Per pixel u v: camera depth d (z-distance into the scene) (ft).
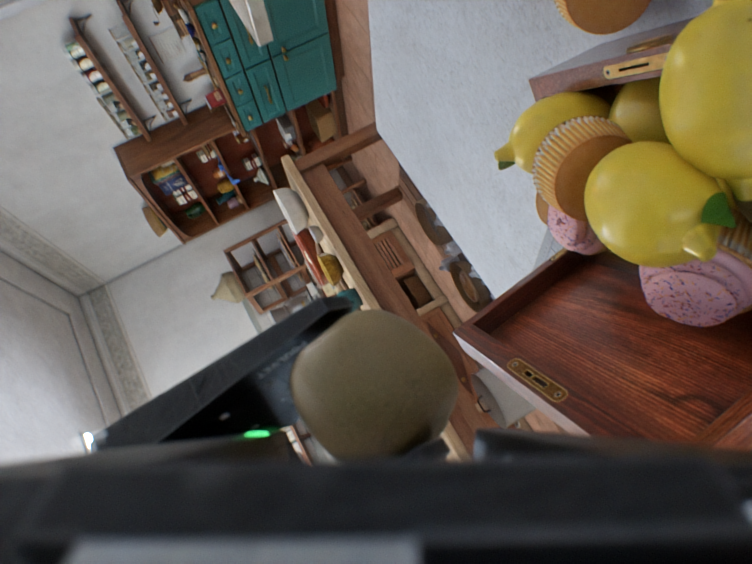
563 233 1.219
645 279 0.944
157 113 12.540
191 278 17.052
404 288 15.501
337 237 7.897
